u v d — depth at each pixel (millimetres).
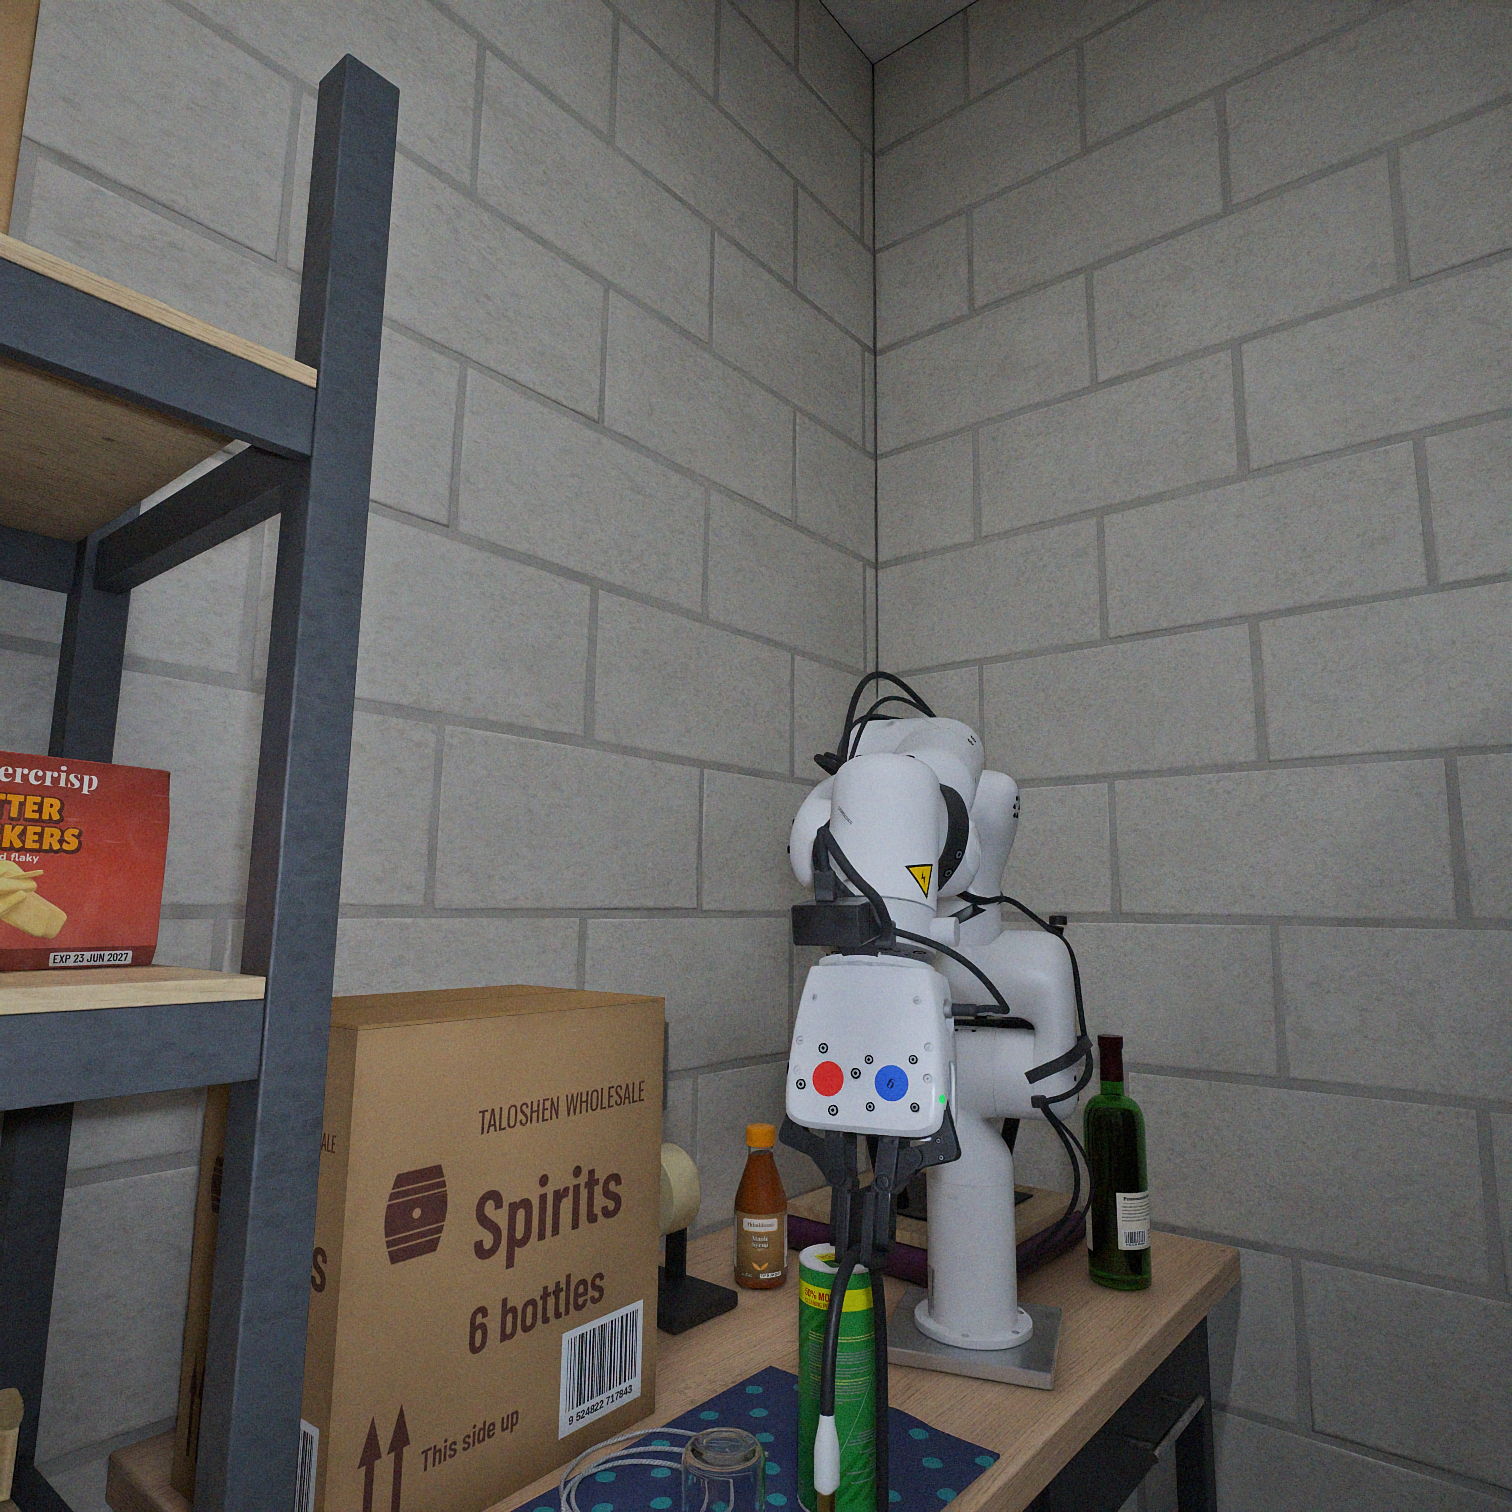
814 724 1732
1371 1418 1277
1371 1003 1334
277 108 1063
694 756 1486
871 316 2013
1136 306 1668
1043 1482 864
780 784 1643
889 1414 898
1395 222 1435
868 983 617
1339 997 1359
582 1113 871
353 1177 699
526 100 1339
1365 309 1445
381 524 1115
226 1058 527
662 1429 869
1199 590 1544
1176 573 1570
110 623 859
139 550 787
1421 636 1349
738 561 1608
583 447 1365
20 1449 762
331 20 1123
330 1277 693
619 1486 788
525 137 1332
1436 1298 1250
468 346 1229
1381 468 1406
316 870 571
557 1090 851
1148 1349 1081
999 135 1885
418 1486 719
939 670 1824
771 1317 1126
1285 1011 1398
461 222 1237
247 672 988
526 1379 801
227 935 951
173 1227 893
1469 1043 1262
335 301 611
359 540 610
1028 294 1804
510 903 1205
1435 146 1413
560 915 1266
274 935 550
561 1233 842
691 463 1537
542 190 1347
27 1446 765
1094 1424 956
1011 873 1684
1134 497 1630
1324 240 1492
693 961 1445
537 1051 838
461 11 1268
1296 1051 1383
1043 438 1748
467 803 1171
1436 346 1381
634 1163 916
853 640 1854
